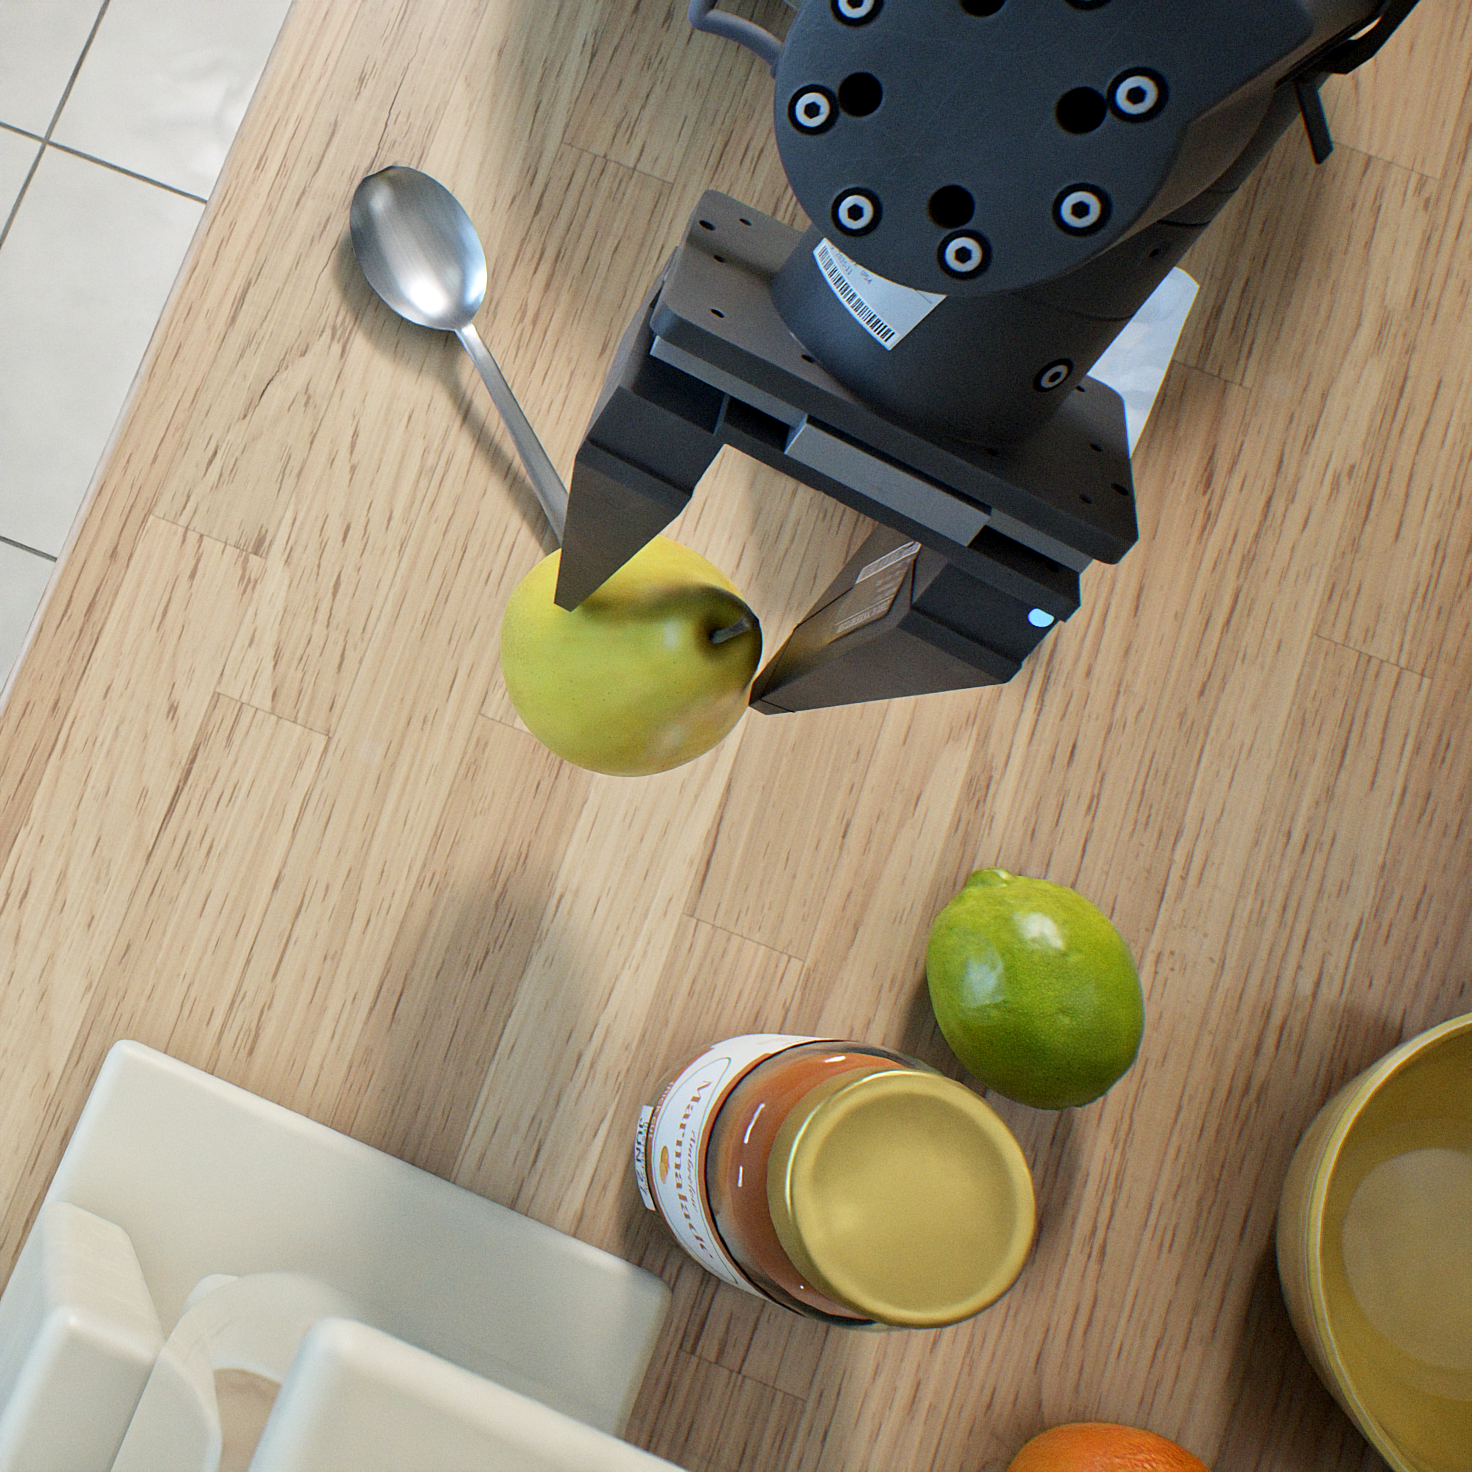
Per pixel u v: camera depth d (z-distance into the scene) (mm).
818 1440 579
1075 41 284
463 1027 601
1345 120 666
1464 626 632
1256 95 308
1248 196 660
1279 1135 599
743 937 608
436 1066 599
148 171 1626
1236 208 659
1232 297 653
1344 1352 571
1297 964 610
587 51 666
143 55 1646
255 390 640
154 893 607
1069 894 571
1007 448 393
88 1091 595
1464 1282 584
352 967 604
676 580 487
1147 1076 602
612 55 666
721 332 390
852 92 312
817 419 394
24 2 1654
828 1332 585
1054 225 294
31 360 1591
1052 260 295
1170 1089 601
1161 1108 600
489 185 656
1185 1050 604
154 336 644
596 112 662
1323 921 612
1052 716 624
